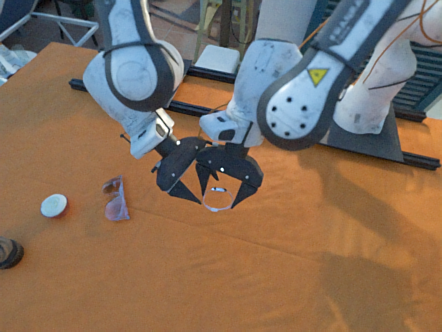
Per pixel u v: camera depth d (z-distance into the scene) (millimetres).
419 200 697
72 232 627
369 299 556
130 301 545
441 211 680
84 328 516
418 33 535
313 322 530
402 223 658
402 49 601
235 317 532
